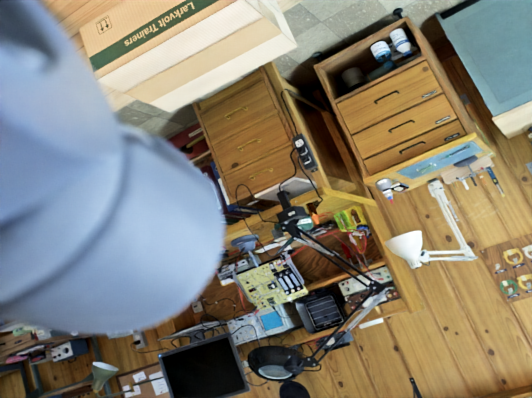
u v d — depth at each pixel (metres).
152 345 3.659
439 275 2.860
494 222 2.764
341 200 2.512
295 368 2.297
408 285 2.650
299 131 2.496
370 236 2.850
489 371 2.704
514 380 2.649
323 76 2.617
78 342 3.745
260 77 2.610
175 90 0.750
